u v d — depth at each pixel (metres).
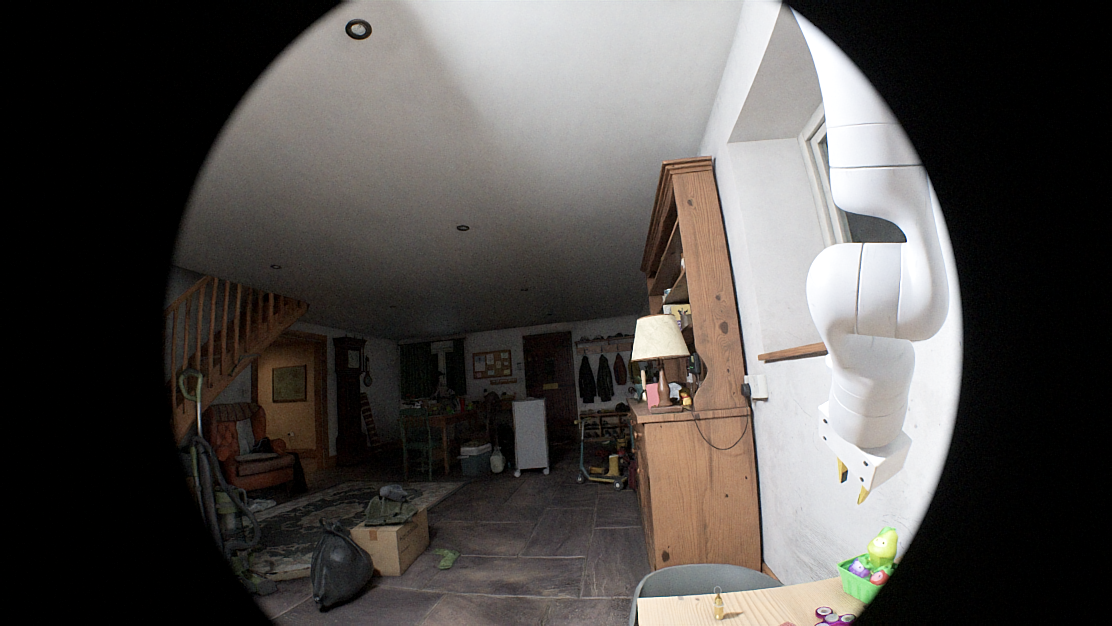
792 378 1.099
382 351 6.761
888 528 0.456
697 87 1.387
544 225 2.629
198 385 1.477
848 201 0.208
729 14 1.024
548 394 6.739
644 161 1.921
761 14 0.881
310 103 1.245
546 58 1.215
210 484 1.422
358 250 2.735
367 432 6.066
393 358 7.099
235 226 2.052
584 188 2.164
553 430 6.649
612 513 2.676
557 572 1.846
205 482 1.402
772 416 1.276
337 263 2.941
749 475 1.424
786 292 1.321
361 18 0.930
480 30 1.069
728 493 1.430
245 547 1.466
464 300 4.578
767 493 1.352
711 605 0.533
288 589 1.605
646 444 1.510
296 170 1.648
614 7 1.017
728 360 1.500
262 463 3.122
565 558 2.010
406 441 4.448
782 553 1.209
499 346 6.944
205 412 3.115
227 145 1.317
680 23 1.078
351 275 3.271
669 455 1.486
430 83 1.269
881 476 0.322
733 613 0.502
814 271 0.249
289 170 1.635
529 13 1.024
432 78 1.247
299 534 2.396
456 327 6.402
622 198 2.320
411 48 1.098
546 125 1.585
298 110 1.264
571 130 1.633
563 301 5.073
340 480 4.271
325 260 2.843
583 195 2.247
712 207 1.581
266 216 2.019
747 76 1.104
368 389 6.240
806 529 1.029
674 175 1.626
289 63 1.015
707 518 1.432
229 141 1.297
